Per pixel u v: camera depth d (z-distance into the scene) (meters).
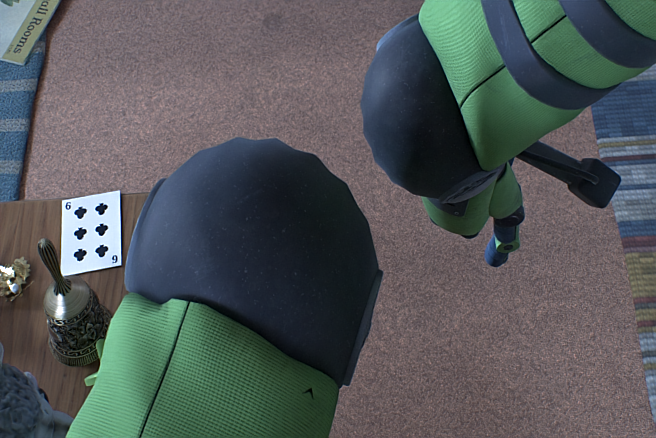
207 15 2.077
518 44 0.418
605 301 1.659
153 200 0.409
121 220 1.145
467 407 1.575
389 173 0.502
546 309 1.658
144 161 1.882
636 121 1.847
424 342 1.640
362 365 1.625
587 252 1.711
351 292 0.393
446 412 1.573
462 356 1.622
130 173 1.869
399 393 1.595
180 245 0.382
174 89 1.974
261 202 0.384
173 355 0.371
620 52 0.402
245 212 0.380
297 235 0.382
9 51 2.029
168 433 0.361
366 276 0.402
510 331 1.640
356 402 1.591
